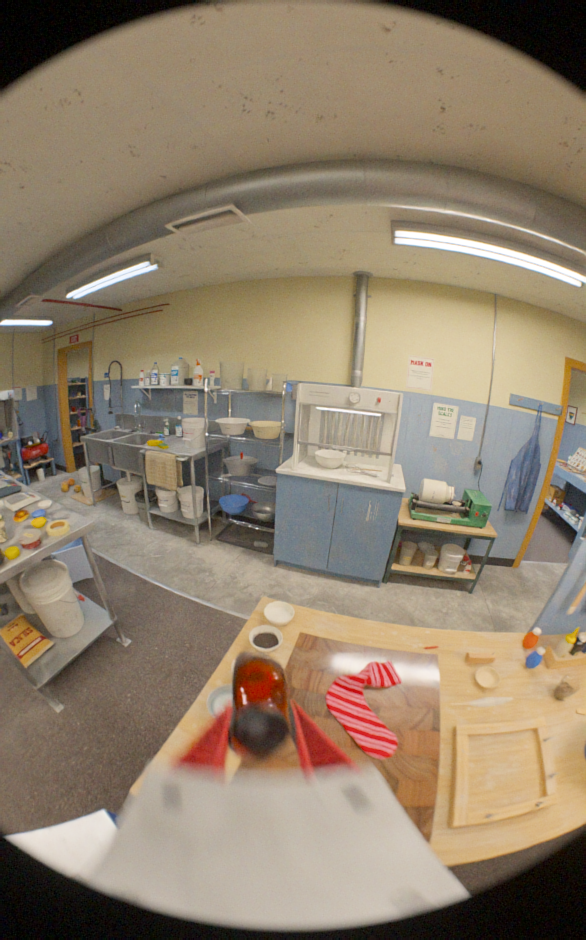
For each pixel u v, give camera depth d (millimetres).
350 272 1958
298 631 752
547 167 309
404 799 250
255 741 106
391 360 2155
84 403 4589
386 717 464
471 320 1847
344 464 2273
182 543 2553
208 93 295
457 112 268
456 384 2039
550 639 578
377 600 1969
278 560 2382
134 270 1694
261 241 1488
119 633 1335
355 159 586
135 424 3119
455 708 454
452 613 1765
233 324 2461
